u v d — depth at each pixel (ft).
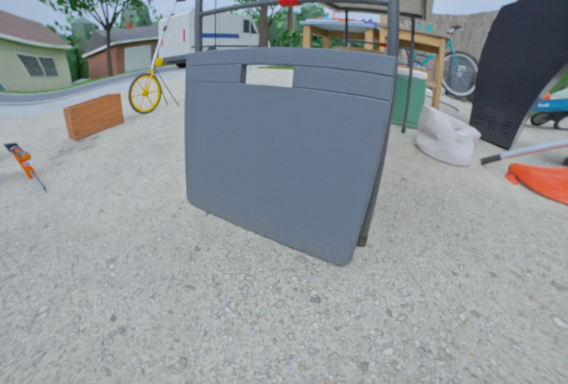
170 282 1.497
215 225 2.044
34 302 1.173
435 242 1.830
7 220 1.885
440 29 13.155
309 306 1.383
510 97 3.984
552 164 3.614
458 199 2.422
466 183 2.774
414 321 1.218
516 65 3.794
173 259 1.682
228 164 1.910
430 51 7.299
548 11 3.490
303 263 1.693
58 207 2.138
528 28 3.621
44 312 1.122
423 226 2.026
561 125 6.934
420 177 2.882
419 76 4.375
